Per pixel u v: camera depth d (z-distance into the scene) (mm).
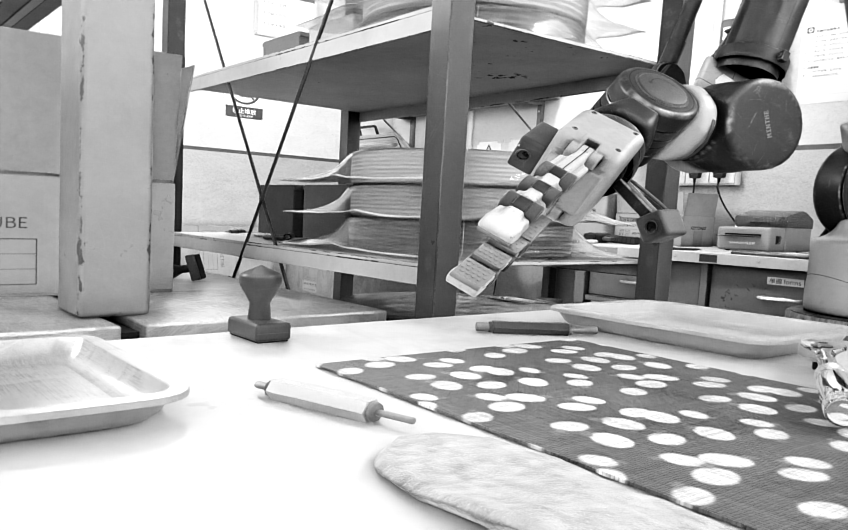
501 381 418
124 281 778
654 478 273
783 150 657
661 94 601
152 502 238
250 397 371
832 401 346
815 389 434
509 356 493
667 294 1149
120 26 749
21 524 218
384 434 318
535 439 313
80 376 391
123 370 371
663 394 405
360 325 612
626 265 1204
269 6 3619
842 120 2330
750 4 682
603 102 622
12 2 1036
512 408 361
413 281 905
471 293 473
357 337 554
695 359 524
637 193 563
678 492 260
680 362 499
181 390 318
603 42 3024
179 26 1520
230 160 3588
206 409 347
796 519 240
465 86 866
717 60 689
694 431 336
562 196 543
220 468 270
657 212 549
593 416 353
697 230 2507
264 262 3661
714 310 689
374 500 246
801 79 2423
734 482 272
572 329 601
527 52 1072
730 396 407
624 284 2251
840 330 579
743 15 684
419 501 247
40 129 891
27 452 280
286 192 1528
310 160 3843
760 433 338
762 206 2527
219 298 959
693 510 250
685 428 340
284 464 277
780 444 322
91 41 735
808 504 253
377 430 323
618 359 500
